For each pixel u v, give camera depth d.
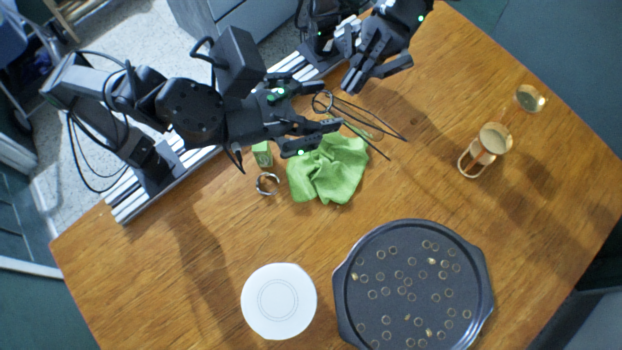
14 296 1.094
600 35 0.977
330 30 0.967
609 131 1.160
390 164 0.969
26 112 2.115
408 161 0.971
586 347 1.194
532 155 0.967
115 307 0.846
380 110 1.031
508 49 1.374
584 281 1.529
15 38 1.542
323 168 0.929
